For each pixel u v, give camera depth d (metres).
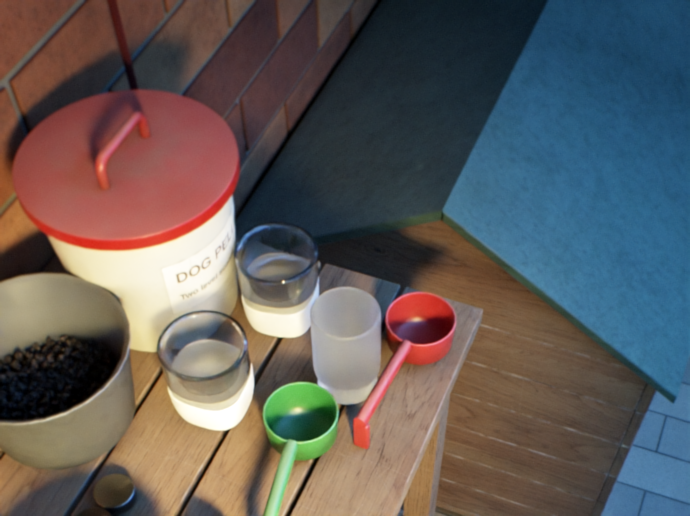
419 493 1.280
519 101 1.303
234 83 1.360
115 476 0.896
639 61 1.478
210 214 0.851
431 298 0.981
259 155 1.523
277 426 0.935
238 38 1.327
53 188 0.856
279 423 0.937
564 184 1.300
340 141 1.456
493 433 1.557
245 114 1.426
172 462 0.920
